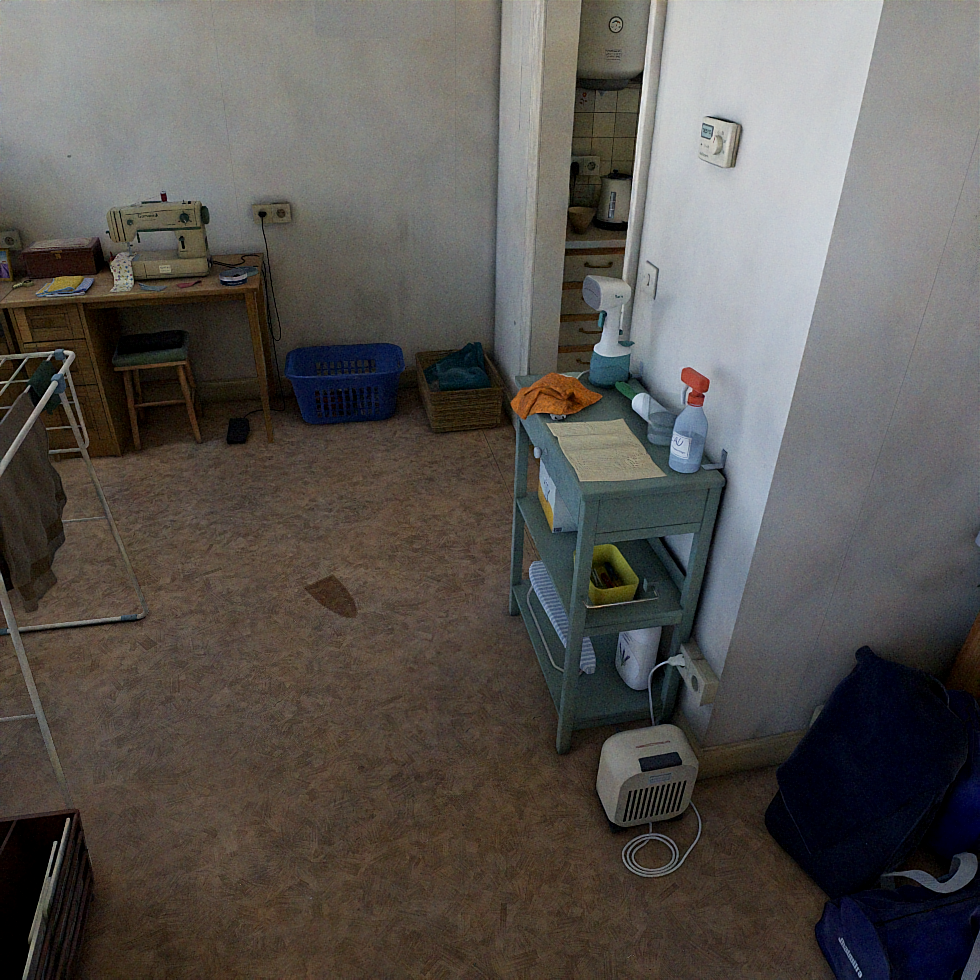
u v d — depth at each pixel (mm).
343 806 1914
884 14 1082
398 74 3243
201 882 1728
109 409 3248
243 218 3423
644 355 2084
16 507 1633
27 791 1912
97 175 3198
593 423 1874
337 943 1622
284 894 1712
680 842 1845
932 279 1345
